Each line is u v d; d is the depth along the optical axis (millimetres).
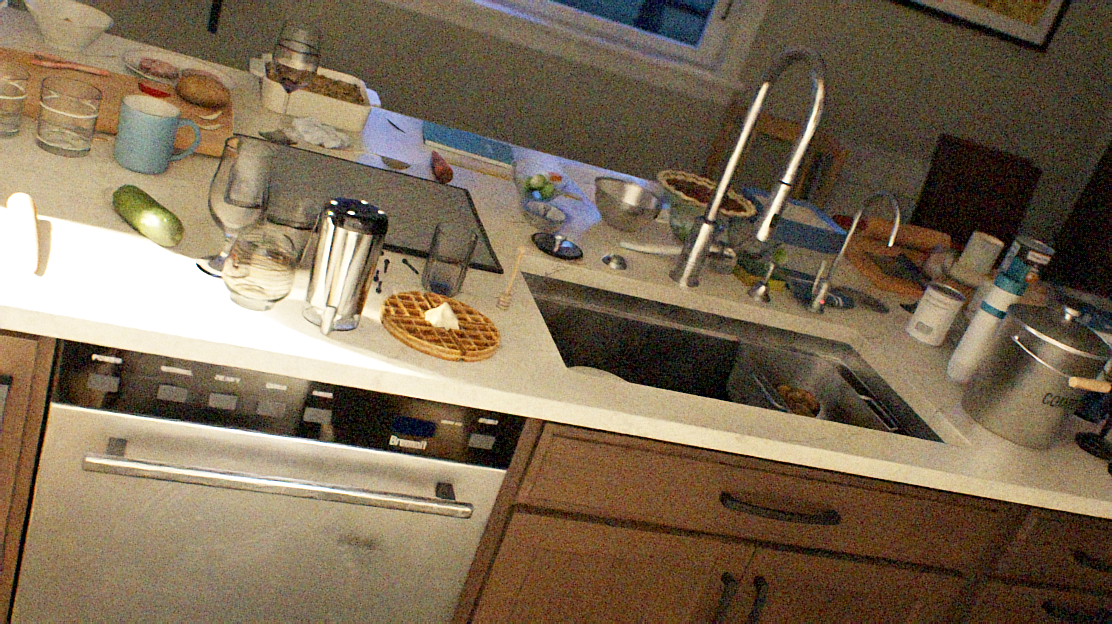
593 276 1994
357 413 1448
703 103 4322
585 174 2556
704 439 1562
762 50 4275
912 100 4527
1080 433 2019
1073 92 4683
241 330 1364
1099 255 4612
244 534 1499
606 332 2042
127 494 1429
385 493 1459
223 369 1375
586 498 1605
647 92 4247
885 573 1820
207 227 1601
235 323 1375
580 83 4169
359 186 1955
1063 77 4637
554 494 1588
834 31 4306
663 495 1636
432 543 1580
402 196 1983
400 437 1481
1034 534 1855
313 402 1425
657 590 1737
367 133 2273
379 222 1388
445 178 2128
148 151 1675
